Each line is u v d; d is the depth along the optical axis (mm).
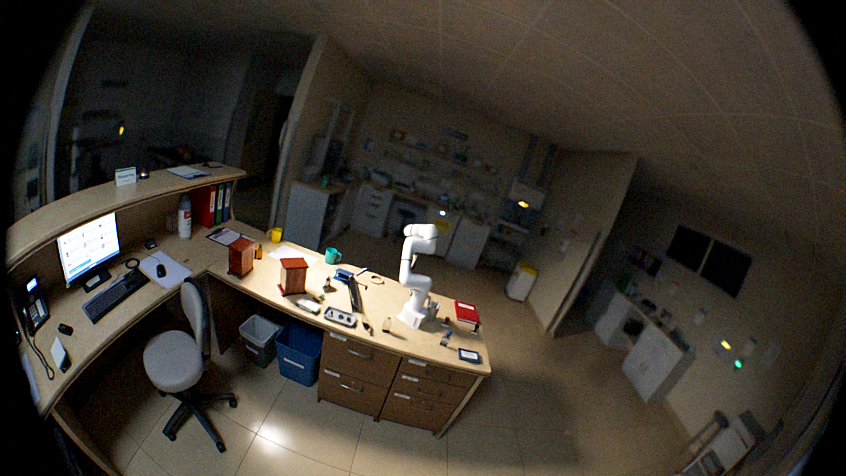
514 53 1655
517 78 2146
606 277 4754
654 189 3338
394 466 1219
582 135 2959
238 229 1597
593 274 5225
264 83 3751
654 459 1407
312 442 1169
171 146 3136
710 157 1261
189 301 840
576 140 3332
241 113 3543
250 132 3860
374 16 1606
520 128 4253
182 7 911
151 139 2881
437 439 1509
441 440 1509
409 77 3392
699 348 2104
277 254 1538
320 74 2461
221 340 1366
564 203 3923
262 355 1430
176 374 677
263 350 1417
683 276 2805
